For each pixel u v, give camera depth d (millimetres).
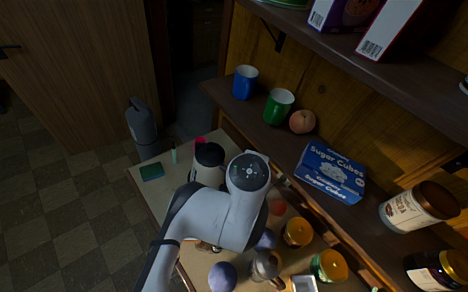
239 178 330
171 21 2510
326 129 654
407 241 497
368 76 309
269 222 874
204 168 750
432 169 481
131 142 2046
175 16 2730
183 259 728
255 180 330
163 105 2051
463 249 499
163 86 1879
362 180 521
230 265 682
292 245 786
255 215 346
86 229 1503
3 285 1238
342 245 789
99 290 1307
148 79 1703
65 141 1695
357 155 608
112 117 1774
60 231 1465
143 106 1354
